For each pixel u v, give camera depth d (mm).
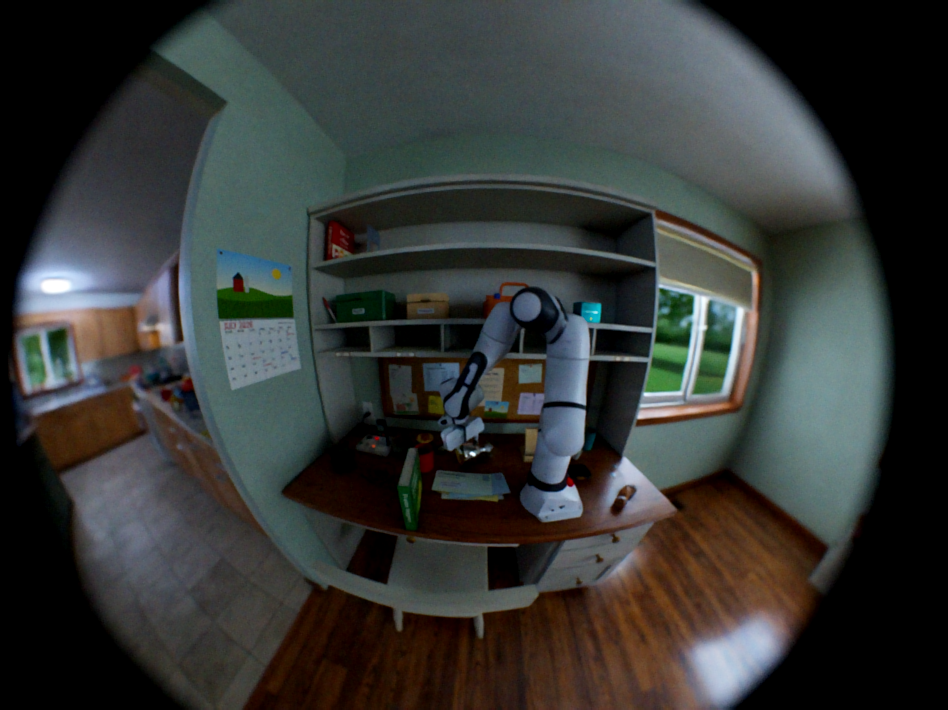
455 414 598
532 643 389
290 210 525
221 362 372
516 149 655
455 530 470
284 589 518
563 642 360
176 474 877
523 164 675
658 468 951
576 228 718
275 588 502
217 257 314
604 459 705
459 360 927
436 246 604
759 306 543
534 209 638
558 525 450
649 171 556
